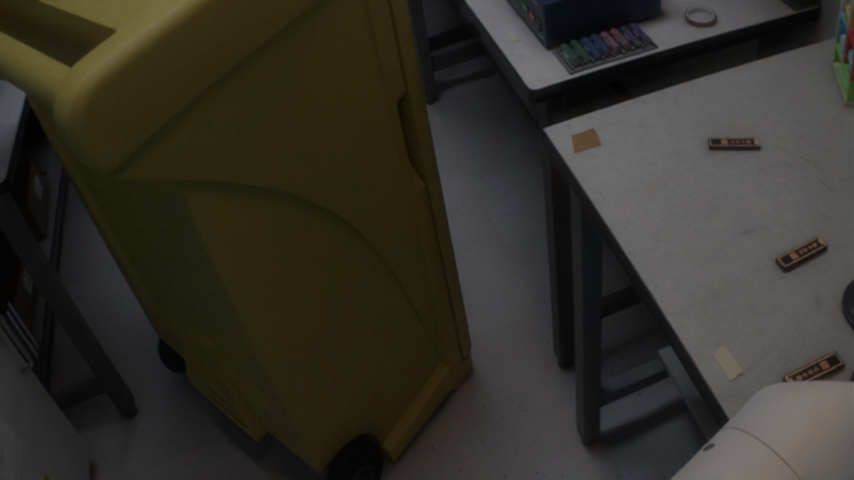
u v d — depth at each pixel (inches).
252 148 50.03
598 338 67.67
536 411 82.90
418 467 80.52
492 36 63.64
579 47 59.31
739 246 45.24
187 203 48.17
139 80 40.25
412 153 65.56
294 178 54.35
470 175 108.62
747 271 43.93
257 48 47.09
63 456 76.06
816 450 12.80
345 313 66.27
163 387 91.94
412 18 109.66
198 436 86.60
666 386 82.53
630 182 49.96
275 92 49.80
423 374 80.87
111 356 96.49
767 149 50.44
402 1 55.47
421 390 81.53
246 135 49.17
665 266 45.02
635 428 79.86
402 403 79.53
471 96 120.88
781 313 41.69
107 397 92.15
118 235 72.21
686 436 78.35
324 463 71.83
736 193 48.11
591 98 103.20
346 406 71.46
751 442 13.30
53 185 110.16
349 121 56.79
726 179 49.04
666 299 43.46
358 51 54.68
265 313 58.02
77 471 78.59
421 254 70.95
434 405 82.49
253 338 57.90
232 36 44.41
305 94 52.10
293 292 59.81
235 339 64.65
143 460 85.40
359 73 55.67
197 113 45.22
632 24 60.74
